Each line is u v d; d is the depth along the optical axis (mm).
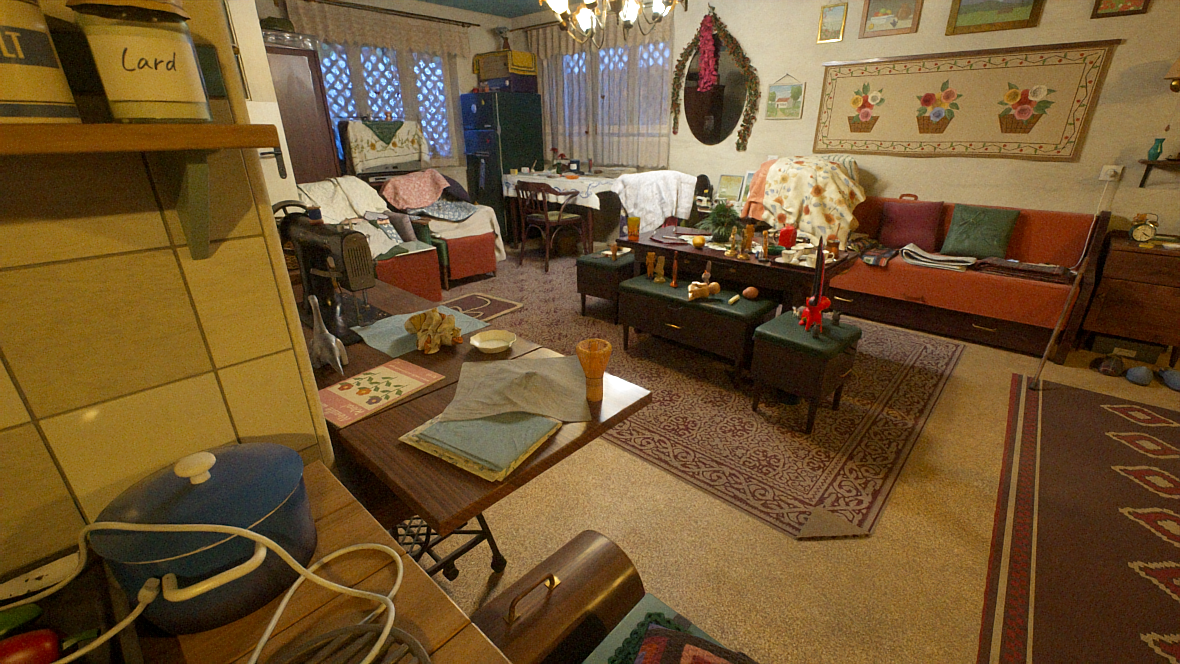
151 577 421
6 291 452
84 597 489
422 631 460
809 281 2273
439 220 4064
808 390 2024
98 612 474
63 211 466
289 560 465
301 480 520
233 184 558
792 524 1624
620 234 4126
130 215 501
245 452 529
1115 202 2863
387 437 769
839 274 2589
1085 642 1246
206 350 579
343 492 637
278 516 477
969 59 3102
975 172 3251
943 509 1694
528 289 4014
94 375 511
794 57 3777
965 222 3152
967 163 3266
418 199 4166
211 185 543
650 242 2881
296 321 657
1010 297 2768
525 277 4338
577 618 1028
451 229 4061
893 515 1669
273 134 442
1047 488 1784
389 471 693
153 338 540
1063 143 2930
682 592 1394
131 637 420
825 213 3293
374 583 509
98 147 364
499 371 949
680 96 4497
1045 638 1257
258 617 473
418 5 4823
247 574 459
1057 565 1468
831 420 2203
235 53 702
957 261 2943
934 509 1694
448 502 636
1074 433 2105
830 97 3683
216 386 595
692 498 1749
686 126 4543
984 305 2860
